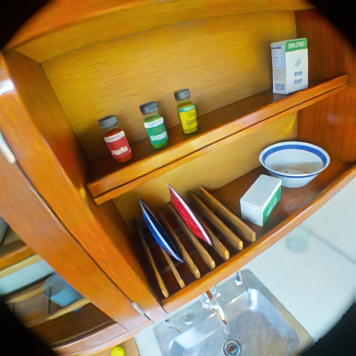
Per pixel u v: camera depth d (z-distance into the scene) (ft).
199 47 1.589
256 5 1.316
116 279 0.966
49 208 0.681
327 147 2.282
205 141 1.213
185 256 1.489
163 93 1.626
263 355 2.353
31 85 0.761
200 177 2.186
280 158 2.351
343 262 2.642
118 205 1.876
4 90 0.477
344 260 2.661
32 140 0.567
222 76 1.795
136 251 1.716
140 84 1.517
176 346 2.521
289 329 2.251
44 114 0.804
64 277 0.823
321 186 1.939
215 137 1.234
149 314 1.234
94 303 0.972
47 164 0.616
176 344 2.516
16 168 0.575
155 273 1.424
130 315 1.151
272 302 2.532
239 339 2.654
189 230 1.697
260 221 1.722
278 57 1.637
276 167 2.339
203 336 2.789
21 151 0.564
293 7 1.553
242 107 1.742
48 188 0.647
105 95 1.440
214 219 1.750
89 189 1.017
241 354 2.461
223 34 1.625
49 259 0.755
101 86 1.401
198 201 1.992
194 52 1.590
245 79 1.917
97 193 1.043
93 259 0.872
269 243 1.554
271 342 2.479
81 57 1.263
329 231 2.869
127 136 1.643
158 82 1.571
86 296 0.927
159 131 1.317
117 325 1.143
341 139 2.064
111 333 1.157
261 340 2.550
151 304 1.192
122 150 1.299
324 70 1.886
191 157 1.217
